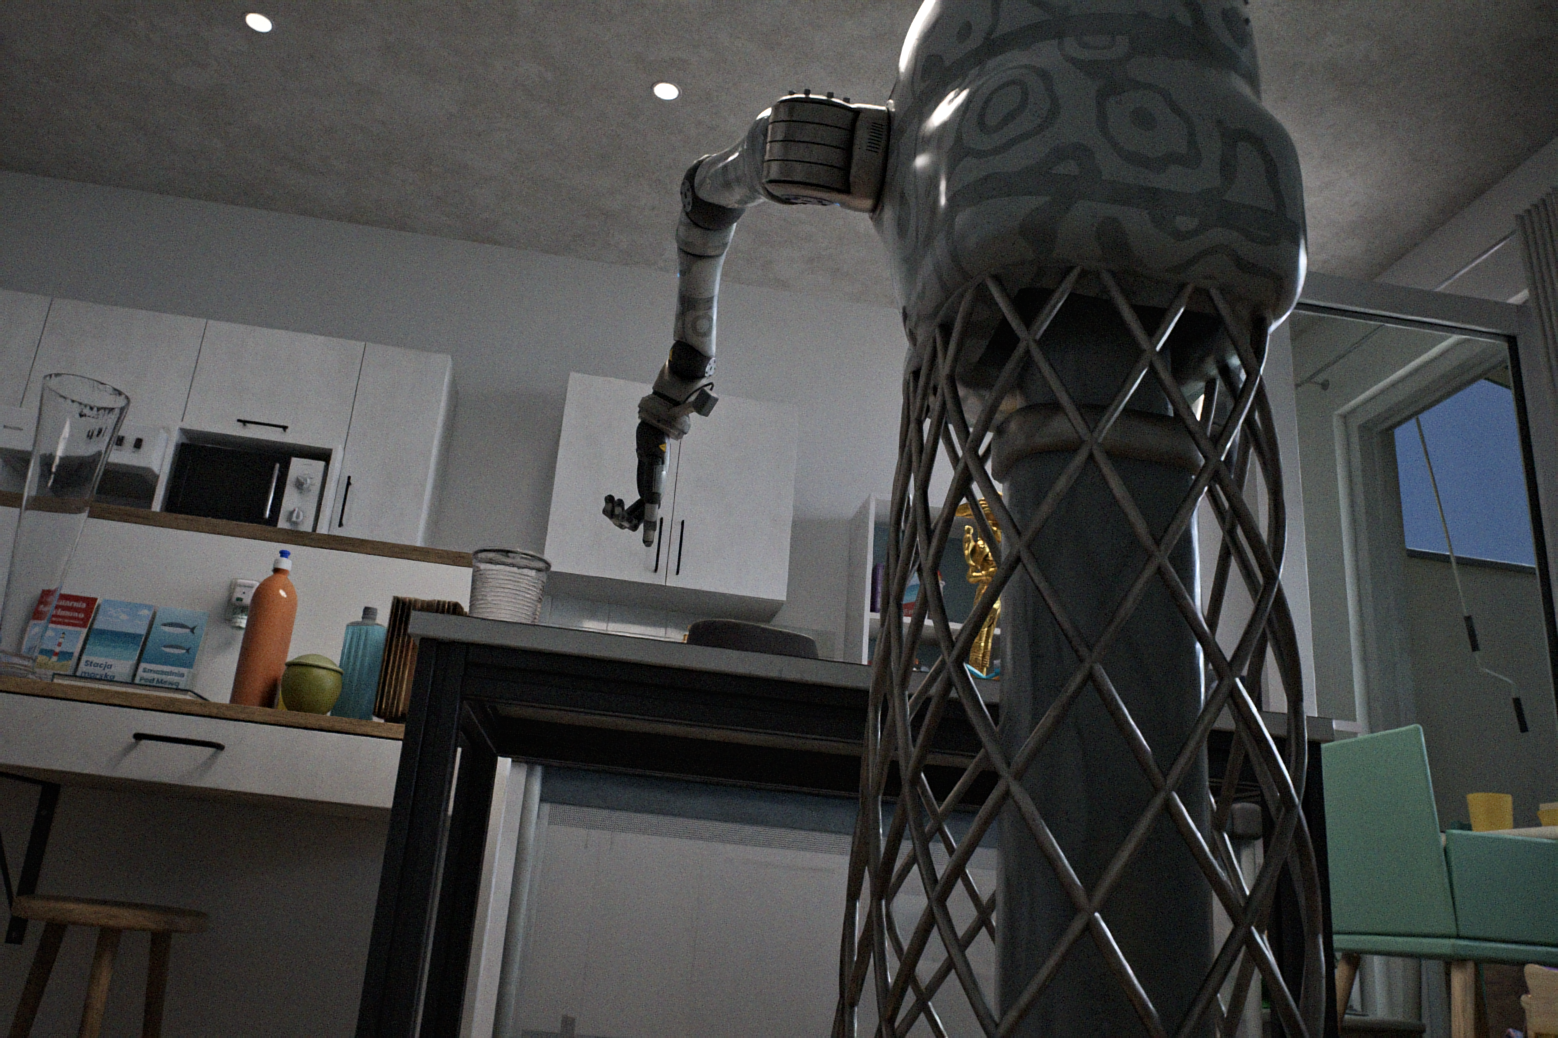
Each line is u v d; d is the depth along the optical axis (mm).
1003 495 771
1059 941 596
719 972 1722
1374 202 3636
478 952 2189
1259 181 735
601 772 1779
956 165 749
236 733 1851
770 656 1156
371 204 4183
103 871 2130
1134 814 661
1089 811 659
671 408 1331
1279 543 698
